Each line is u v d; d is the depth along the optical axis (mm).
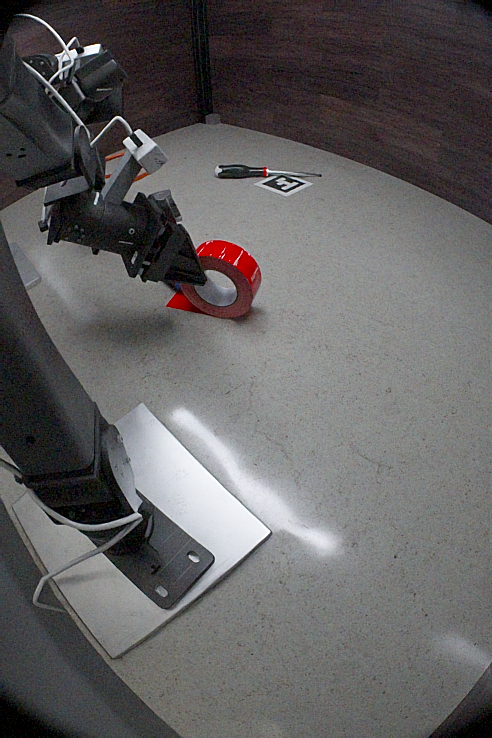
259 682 255
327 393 456
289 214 713
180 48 909
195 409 446
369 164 882
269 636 286
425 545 334
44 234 727
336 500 373
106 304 565
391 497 371
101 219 364
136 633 275
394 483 380
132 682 248
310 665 265
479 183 686
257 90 957
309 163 887
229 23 816
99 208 358
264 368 481
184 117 1121
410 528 347
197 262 456
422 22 494
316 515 364
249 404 449
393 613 292
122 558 315
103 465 246
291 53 784
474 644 253
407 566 322
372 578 318
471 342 502
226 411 443
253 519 352
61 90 395
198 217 715
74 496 242
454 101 594
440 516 352
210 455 409
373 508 365
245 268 469
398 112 717
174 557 318
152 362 491
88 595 296
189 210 736
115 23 701
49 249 683
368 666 258
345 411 439
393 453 403
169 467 388
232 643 282
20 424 190
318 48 722
